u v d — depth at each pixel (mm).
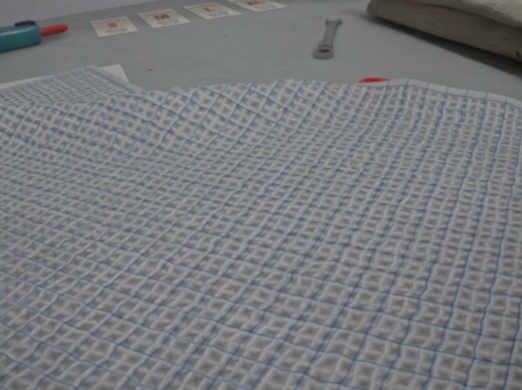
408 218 359
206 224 367
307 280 313
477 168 408
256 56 669
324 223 361
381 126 482
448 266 313
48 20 880
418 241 337
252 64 645
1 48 737
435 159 426
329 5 866
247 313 292
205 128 477
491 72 590
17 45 746
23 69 674
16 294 309
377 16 801
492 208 361
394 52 660
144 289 313
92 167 441
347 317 283
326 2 884
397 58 641
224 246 345
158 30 788
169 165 439
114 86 595
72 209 389
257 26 780
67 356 267
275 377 251
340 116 498
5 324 287
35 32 756
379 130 475
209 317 290
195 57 676
